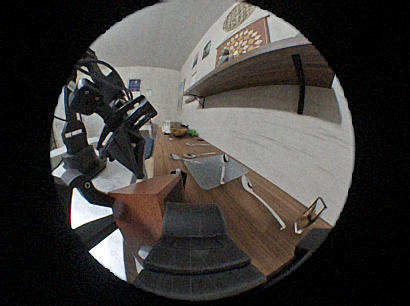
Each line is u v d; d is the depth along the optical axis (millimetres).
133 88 1652
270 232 121
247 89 406
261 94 339
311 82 107
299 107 191
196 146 676
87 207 67
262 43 205
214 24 444
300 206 167
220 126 671
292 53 69
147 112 132
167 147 578
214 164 438
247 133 457
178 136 858
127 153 90
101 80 74
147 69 1597
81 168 115
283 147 282
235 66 233
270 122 327
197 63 961
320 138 138
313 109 145
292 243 70
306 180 184
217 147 725
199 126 1010
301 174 206
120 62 981
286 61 105
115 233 65
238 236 129
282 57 101
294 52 62
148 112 133
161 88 2049
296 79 147
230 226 155
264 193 261
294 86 186
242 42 299
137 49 794
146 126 1944
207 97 807
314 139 160
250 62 184
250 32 215
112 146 86
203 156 520
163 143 644
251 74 255
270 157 341
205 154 552
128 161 90
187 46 980
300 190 200
